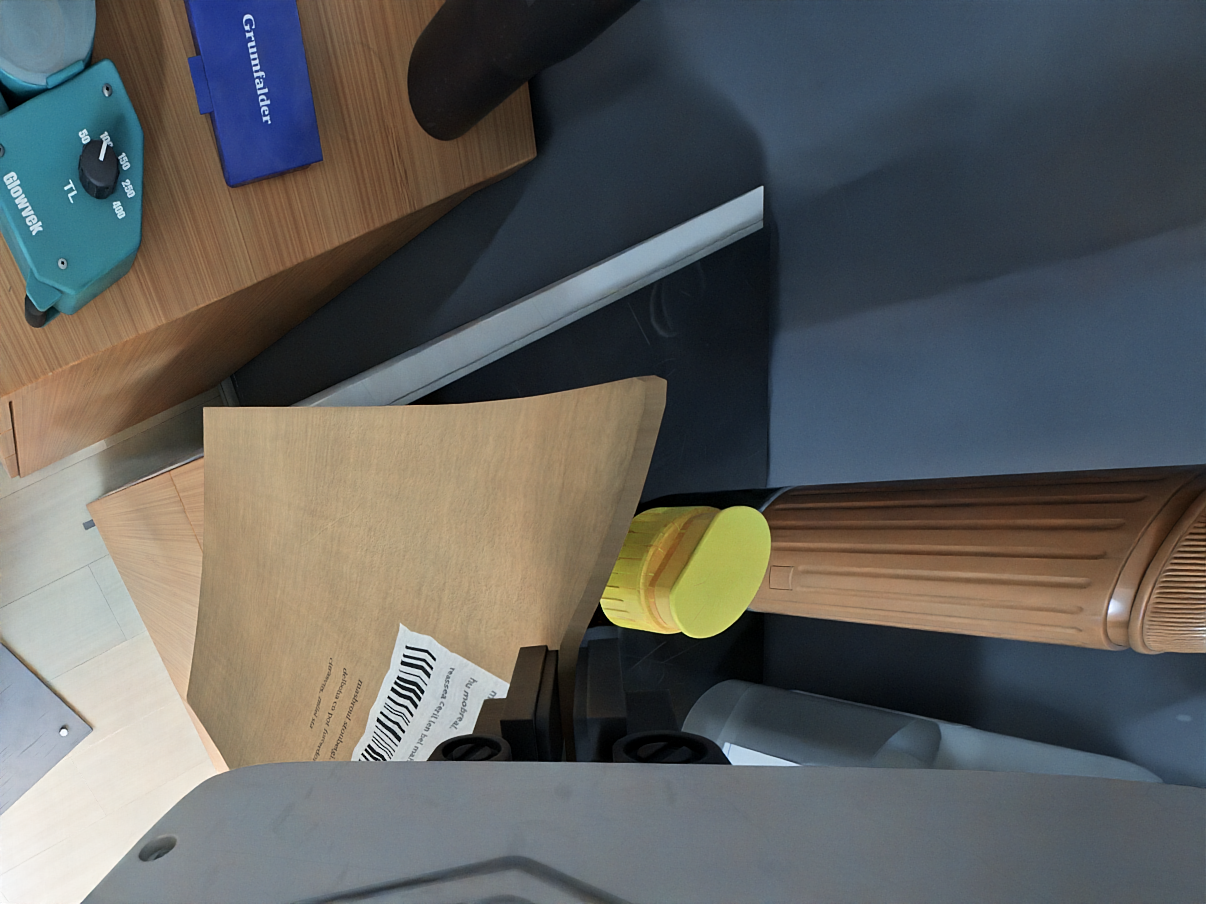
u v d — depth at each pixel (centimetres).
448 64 36.0
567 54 32.6
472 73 35.4
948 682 38.8
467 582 15.7
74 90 31.4
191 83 36.0
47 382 40.3
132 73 35.0
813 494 28.3
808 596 28.2
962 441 33.0
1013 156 27.3
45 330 37.8
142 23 34.4
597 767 5.7
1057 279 27.9
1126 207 25.5
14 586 117.0
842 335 35.3
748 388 37.1
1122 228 25.8
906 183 30.4
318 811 6.6
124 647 127.8
